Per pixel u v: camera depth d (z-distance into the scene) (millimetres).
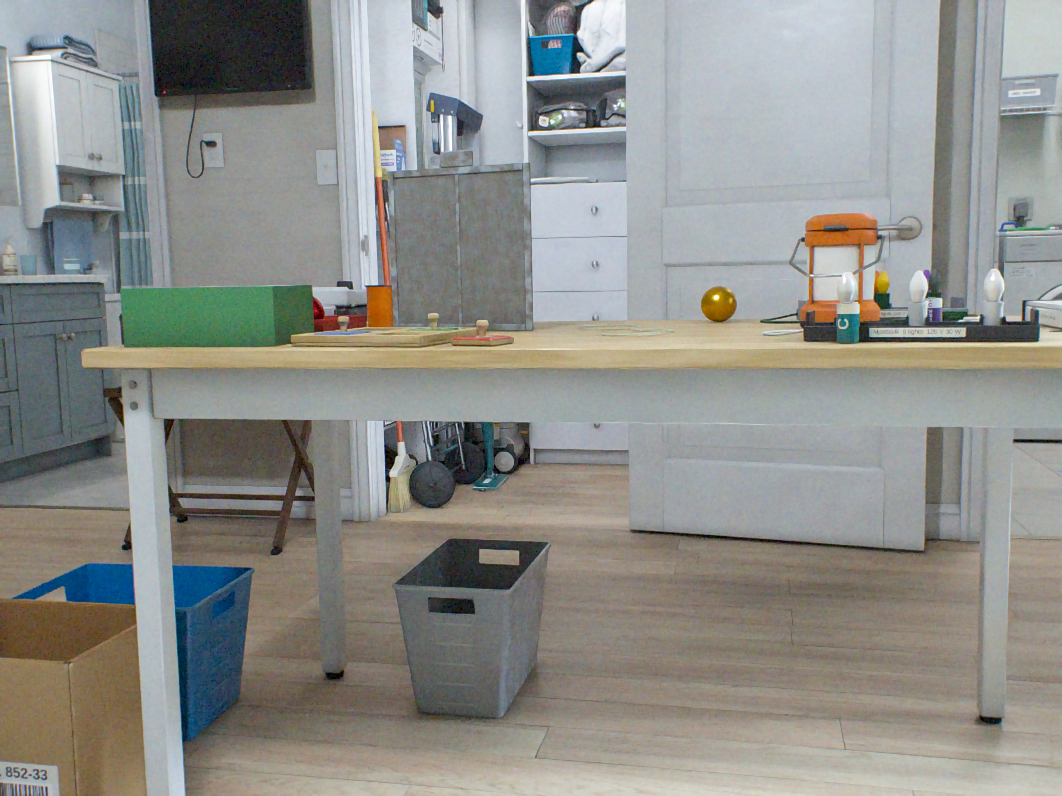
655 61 3185
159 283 3681
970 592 2711
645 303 3283
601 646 2362
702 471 3281
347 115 3465
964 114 3086
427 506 3806
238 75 3427
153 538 1526
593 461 4625
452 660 1980
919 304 1309
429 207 1777
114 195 5743
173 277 3677
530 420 1398
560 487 4125
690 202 3208
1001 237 4936
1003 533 1889
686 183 3196
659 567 2983
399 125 4090
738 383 1335
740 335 1504
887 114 2980
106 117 5581
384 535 3415
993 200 3088
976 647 2322
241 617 2075
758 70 3083
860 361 1257
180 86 3473
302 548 3273
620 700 2064
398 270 1814
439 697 2005
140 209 5916
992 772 1755
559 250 4477
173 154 3621
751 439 3217
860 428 3098
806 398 1319
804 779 1737
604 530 3423
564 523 3529
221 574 2122
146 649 1550
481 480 4193
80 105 5372
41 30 5397
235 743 1912
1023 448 4810
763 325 1761
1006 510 1883
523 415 1399
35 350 4556
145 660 1553
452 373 1412
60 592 2870
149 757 1571
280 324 1479
